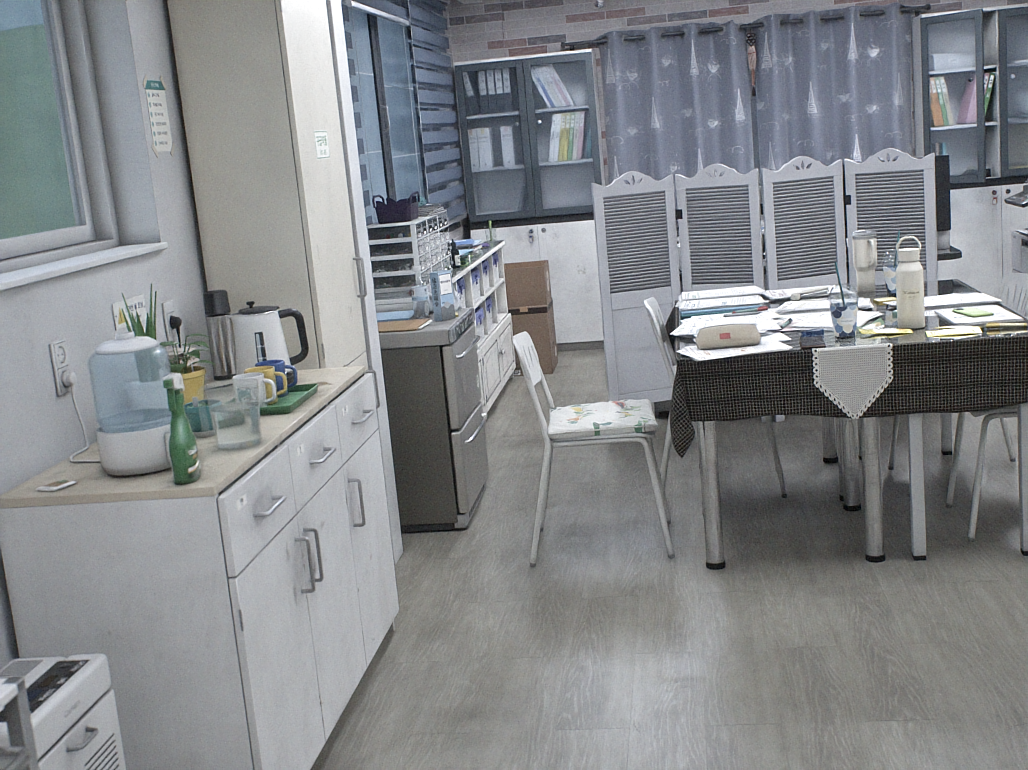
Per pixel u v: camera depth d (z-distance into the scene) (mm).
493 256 7622
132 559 2668
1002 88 8079
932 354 4055
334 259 4155
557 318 8698
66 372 3047
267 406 3337
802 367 4111
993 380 4051
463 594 4299
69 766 2368
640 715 3308
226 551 2642
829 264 6185
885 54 8412
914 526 4202
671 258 6284
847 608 3881
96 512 2657
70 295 3129
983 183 8223
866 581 4084
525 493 5427
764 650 3635
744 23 8583
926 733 3083
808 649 3615
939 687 3314
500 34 8754
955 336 4122
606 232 6188
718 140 8712
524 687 3538
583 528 4883
